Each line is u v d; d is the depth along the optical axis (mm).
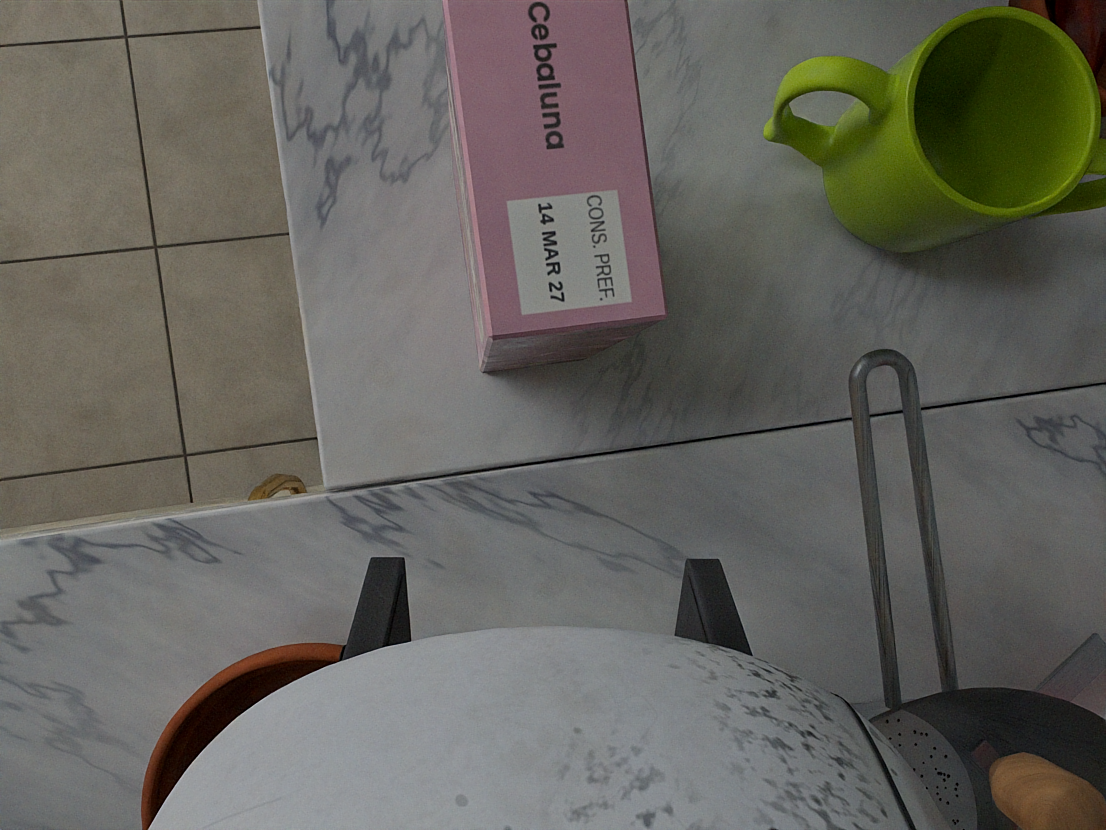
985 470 380
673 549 362
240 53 1203
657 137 361
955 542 378
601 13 205
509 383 353
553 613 356
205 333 1198
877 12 373
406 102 347
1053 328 384
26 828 329
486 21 202
